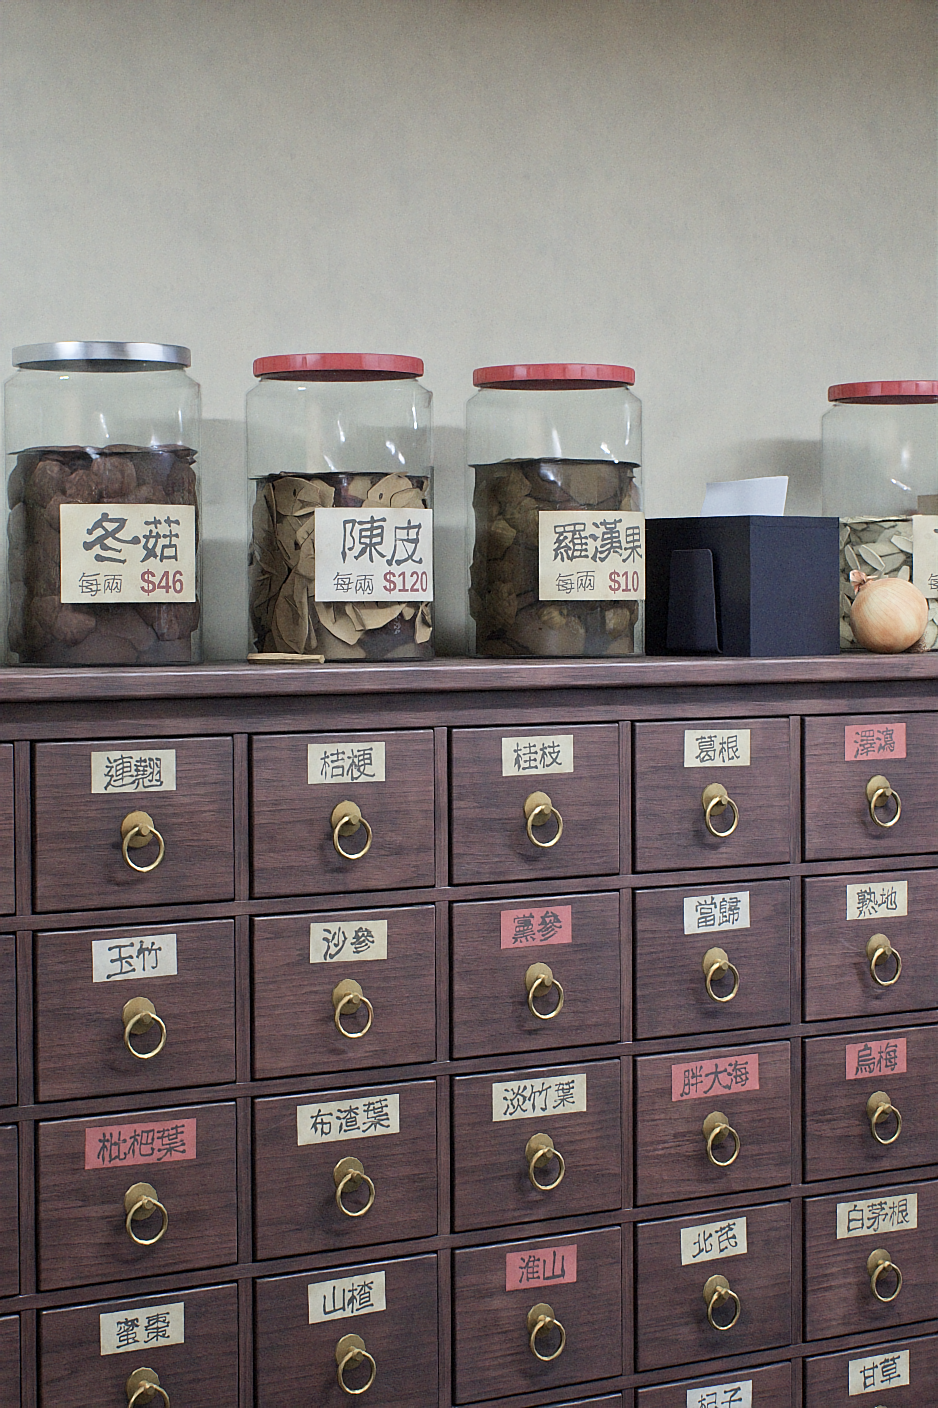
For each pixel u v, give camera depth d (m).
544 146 3.337
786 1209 3.043
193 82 3.095
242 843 2.693
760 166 3.505
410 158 3.241
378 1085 2.775
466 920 2.822
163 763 2.643
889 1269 3.099
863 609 3.184
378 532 2.884
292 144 3.161
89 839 2.605
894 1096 3.119
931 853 3.149
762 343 3.512
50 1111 2.594
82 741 2.601
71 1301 2.609
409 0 3.236
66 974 2.596
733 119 3.481
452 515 3.281
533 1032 2.867
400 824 2.779
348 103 3.197
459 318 3.280
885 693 3.104
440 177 3.263
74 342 2.741
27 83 2.993
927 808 3.135
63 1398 2.604
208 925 2.671
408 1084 2.791
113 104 3.045
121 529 2.737
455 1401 2.829
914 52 3.630
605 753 2.906
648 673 2.907
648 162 3.416
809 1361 3.064
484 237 3.296
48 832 2.584
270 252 3.149
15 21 2.984
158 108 3.073
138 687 2.606
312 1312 2.739
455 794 2.812
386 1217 2.781
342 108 3.193
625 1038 2.932
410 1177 2.794
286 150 3.157
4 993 2.564
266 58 3.141
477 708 2.827
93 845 2.607
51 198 3.010
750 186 3.497
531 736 2.858
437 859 2.807
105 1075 2.619
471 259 3.287
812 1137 3.060
